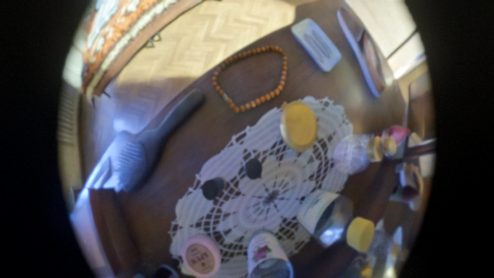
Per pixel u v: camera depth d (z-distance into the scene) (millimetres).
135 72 1040
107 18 536
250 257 129
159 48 1081
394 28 575
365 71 228
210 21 1127
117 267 98
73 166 648
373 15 747
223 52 1055
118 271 95
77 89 845
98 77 684
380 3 579
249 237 181
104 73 731
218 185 138
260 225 185
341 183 195
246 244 179
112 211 149
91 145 898
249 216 187
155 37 1113
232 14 1143
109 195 157
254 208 189
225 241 180
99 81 717
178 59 1049
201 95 202
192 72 1023
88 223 92
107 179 185
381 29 743
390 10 510
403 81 354
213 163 200
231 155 202
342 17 244
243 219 186
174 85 1004
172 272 159
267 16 1143
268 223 185
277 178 197
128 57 882
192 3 977
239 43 1073
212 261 151
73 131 726
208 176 197
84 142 899
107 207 140
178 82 1008
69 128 673
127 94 998
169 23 1143
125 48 782
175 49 1070
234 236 181
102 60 636
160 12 816
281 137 207
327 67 226
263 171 199
